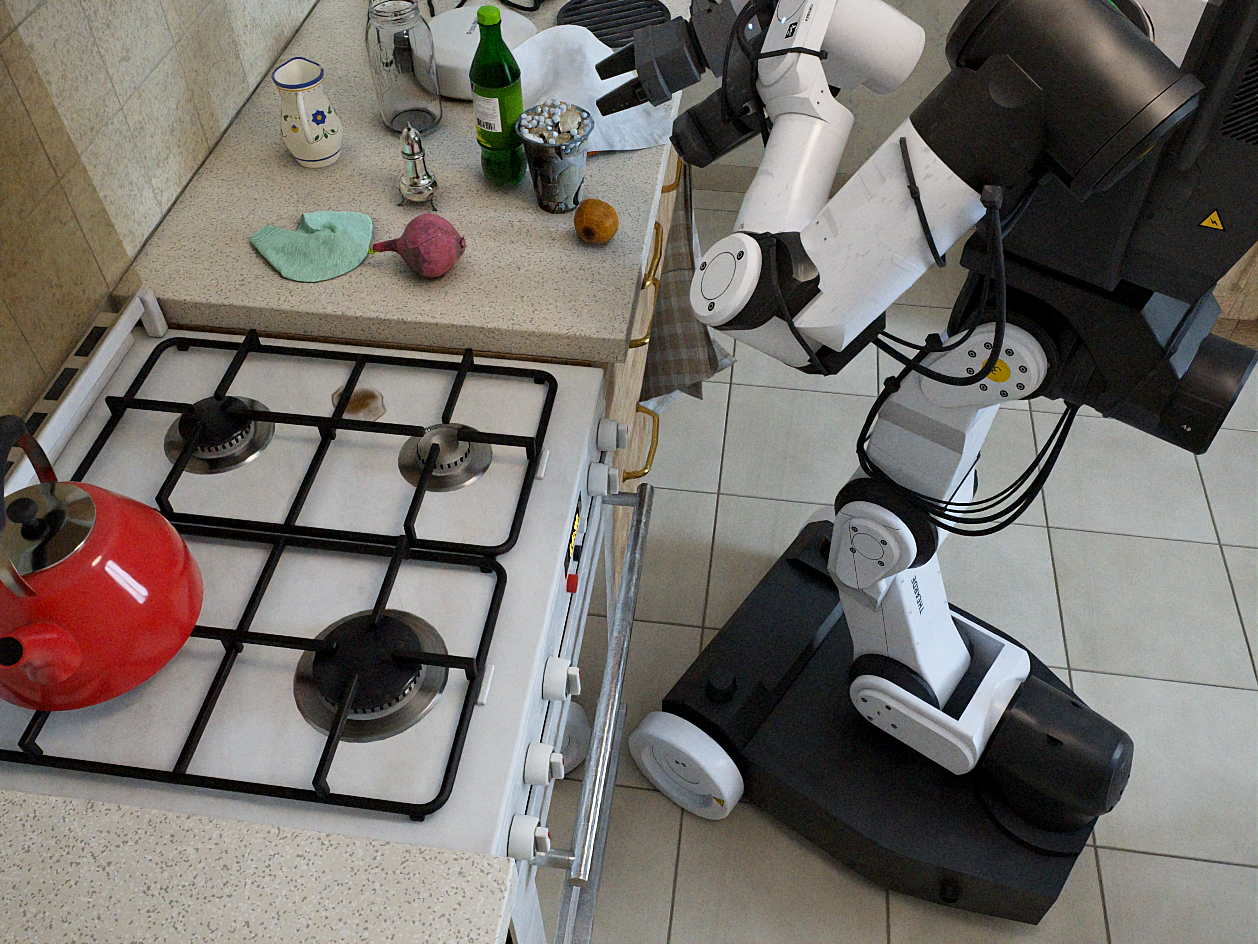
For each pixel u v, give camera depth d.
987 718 1.541
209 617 1.035
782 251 0.831
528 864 1.024
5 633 0.817
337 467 1.162
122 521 0.916
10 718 0.965
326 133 1.431
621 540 1.846
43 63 1.138
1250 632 2.026
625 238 1.358
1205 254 0.886
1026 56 0.709
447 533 1.101
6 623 0.867
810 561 1.875
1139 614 2.054
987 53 0.726
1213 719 1.907
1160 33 0.774
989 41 0.721
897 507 1.347
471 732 0.953
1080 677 1.964
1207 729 1.894
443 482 1.142
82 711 0.970
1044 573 2.119
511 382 1.247
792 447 2.346
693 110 1.063
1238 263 2.285
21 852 0.841
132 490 1.142
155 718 0.964
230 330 1.311
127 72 1.287
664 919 1.685
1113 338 1.024
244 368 1.266
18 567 0.861
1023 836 1.572
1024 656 1.608
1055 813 1.537
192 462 1.163
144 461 1.170
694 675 1.740
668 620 2.052
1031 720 1.515
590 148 1.467
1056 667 1.982
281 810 0.907
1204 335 1.048
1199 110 0.784
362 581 1.062
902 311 2.642
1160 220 0.892
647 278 1.476
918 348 0.892
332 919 0.806
